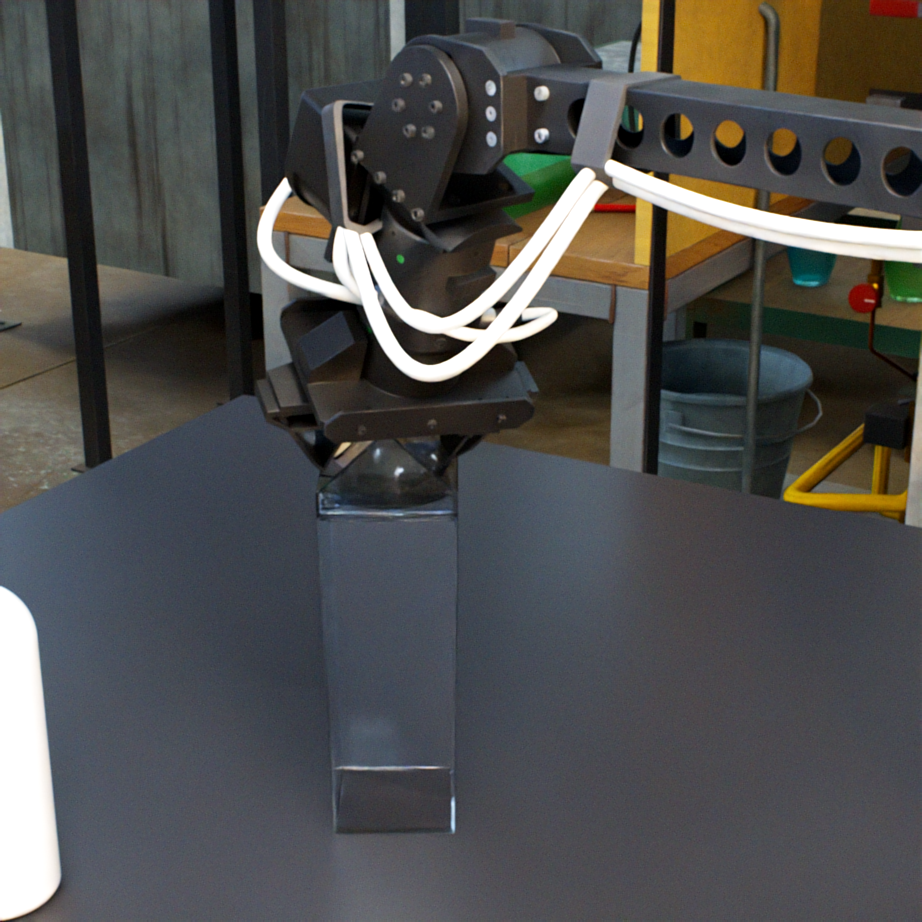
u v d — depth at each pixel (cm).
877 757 110.0
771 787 106.9
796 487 221.3
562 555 138.0
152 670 120.9
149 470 154.8
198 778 108.0
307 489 150.7
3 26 415.4
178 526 143.5
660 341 185.9
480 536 141.5
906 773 108.3
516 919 94.8
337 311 94.2
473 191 83.8
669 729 113.3
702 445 263.2
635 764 109.4
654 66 174.0
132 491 150.4
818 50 209.2
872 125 64.3
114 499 148.8
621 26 415.9
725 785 107.1
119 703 116.7
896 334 357.9
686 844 101.3
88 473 154.2
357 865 99.5
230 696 117.5
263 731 113.2
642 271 181.8
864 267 410.5
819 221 220.6
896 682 118.9
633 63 202.2
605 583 133.3
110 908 95.9
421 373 78.6
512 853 100.5
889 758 109.9
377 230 85.7
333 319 90.1
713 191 191.2
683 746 111.3
